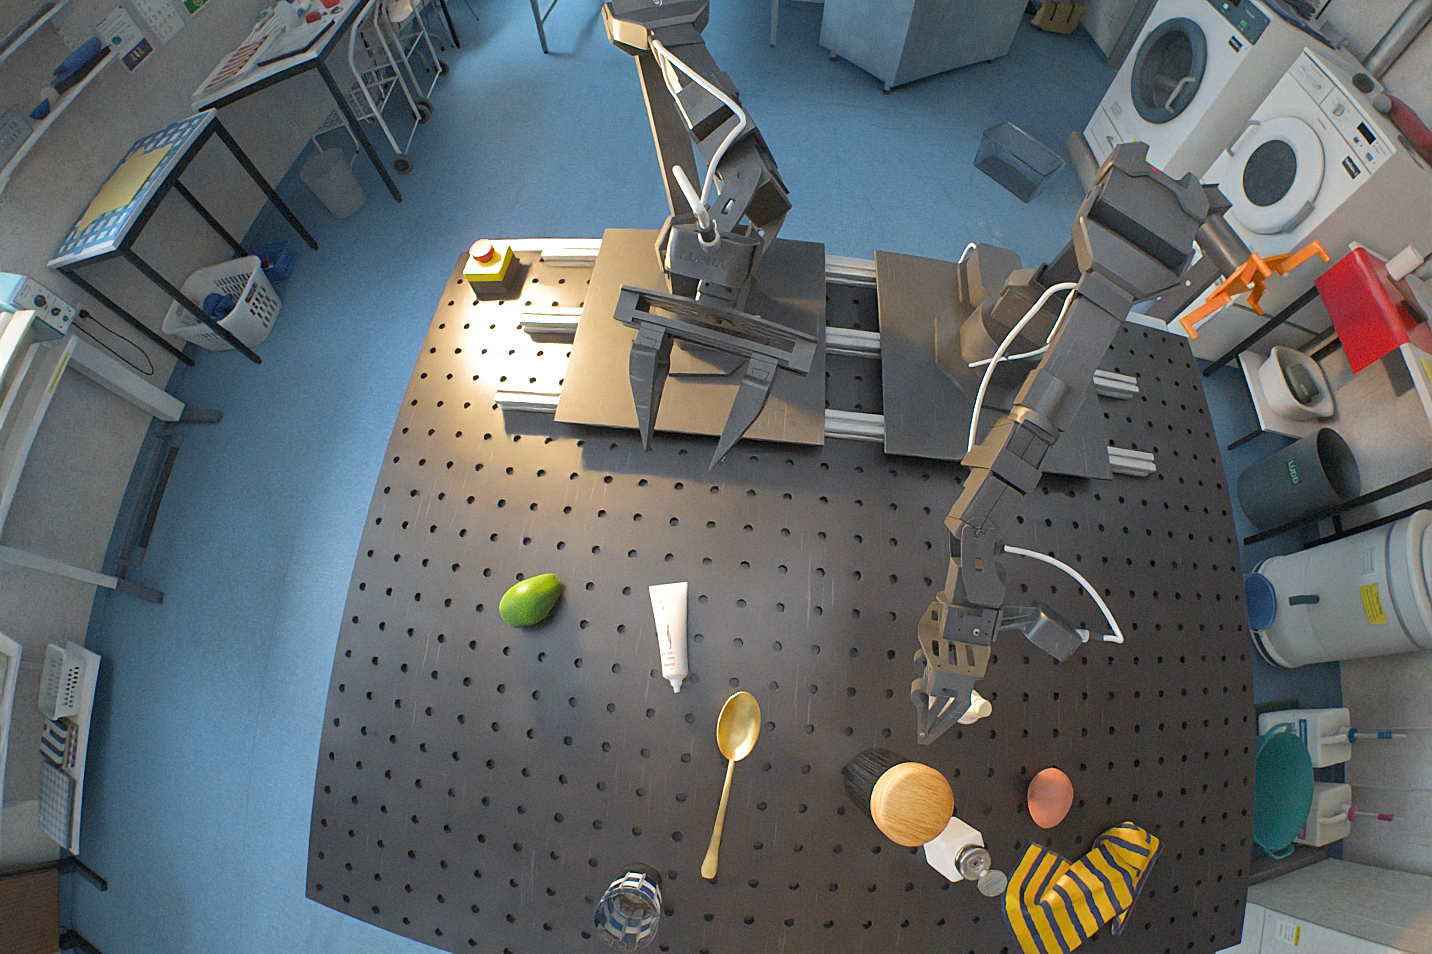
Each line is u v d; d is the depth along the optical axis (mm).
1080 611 646
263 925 1170
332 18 1423
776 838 567
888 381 726
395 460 746
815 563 679
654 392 382
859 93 2415
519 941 521
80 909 1073
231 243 2008
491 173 2225
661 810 581
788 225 2048
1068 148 2272
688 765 599
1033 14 2976
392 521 707
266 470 1727
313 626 1529
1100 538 680
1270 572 1386
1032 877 530
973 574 396
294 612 1544
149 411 1674
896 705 617
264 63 1377
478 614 662
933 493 708
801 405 714
